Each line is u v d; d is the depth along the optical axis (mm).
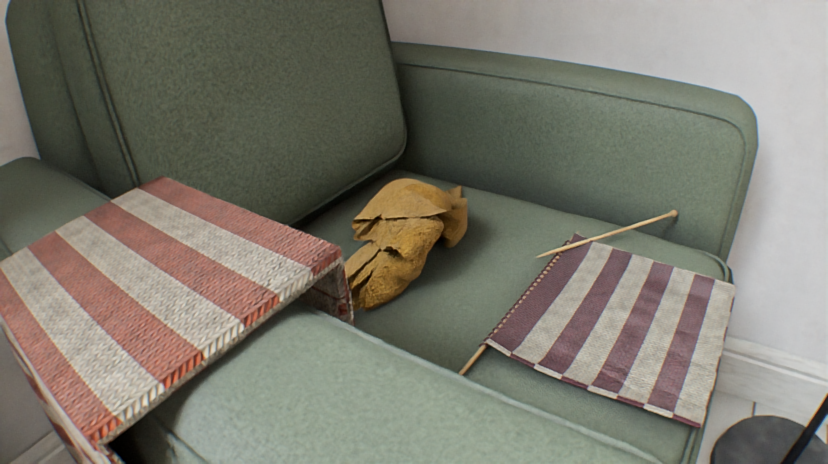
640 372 420
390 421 205
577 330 471
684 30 695
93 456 195
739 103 587
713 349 437
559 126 691
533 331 471
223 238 308
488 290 558
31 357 213
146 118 451
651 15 714
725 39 663
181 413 214
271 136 565
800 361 780
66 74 438
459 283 568
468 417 206
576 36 800
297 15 584
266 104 558
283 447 194
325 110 639
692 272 526
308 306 293
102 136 440
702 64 701
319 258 286
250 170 548
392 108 752
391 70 759
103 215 340
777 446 732
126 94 436
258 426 203
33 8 405
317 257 287
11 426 627
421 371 237
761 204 734
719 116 573
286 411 210
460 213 550
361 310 520
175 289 263
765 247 757
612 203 696
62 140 477
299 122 601
